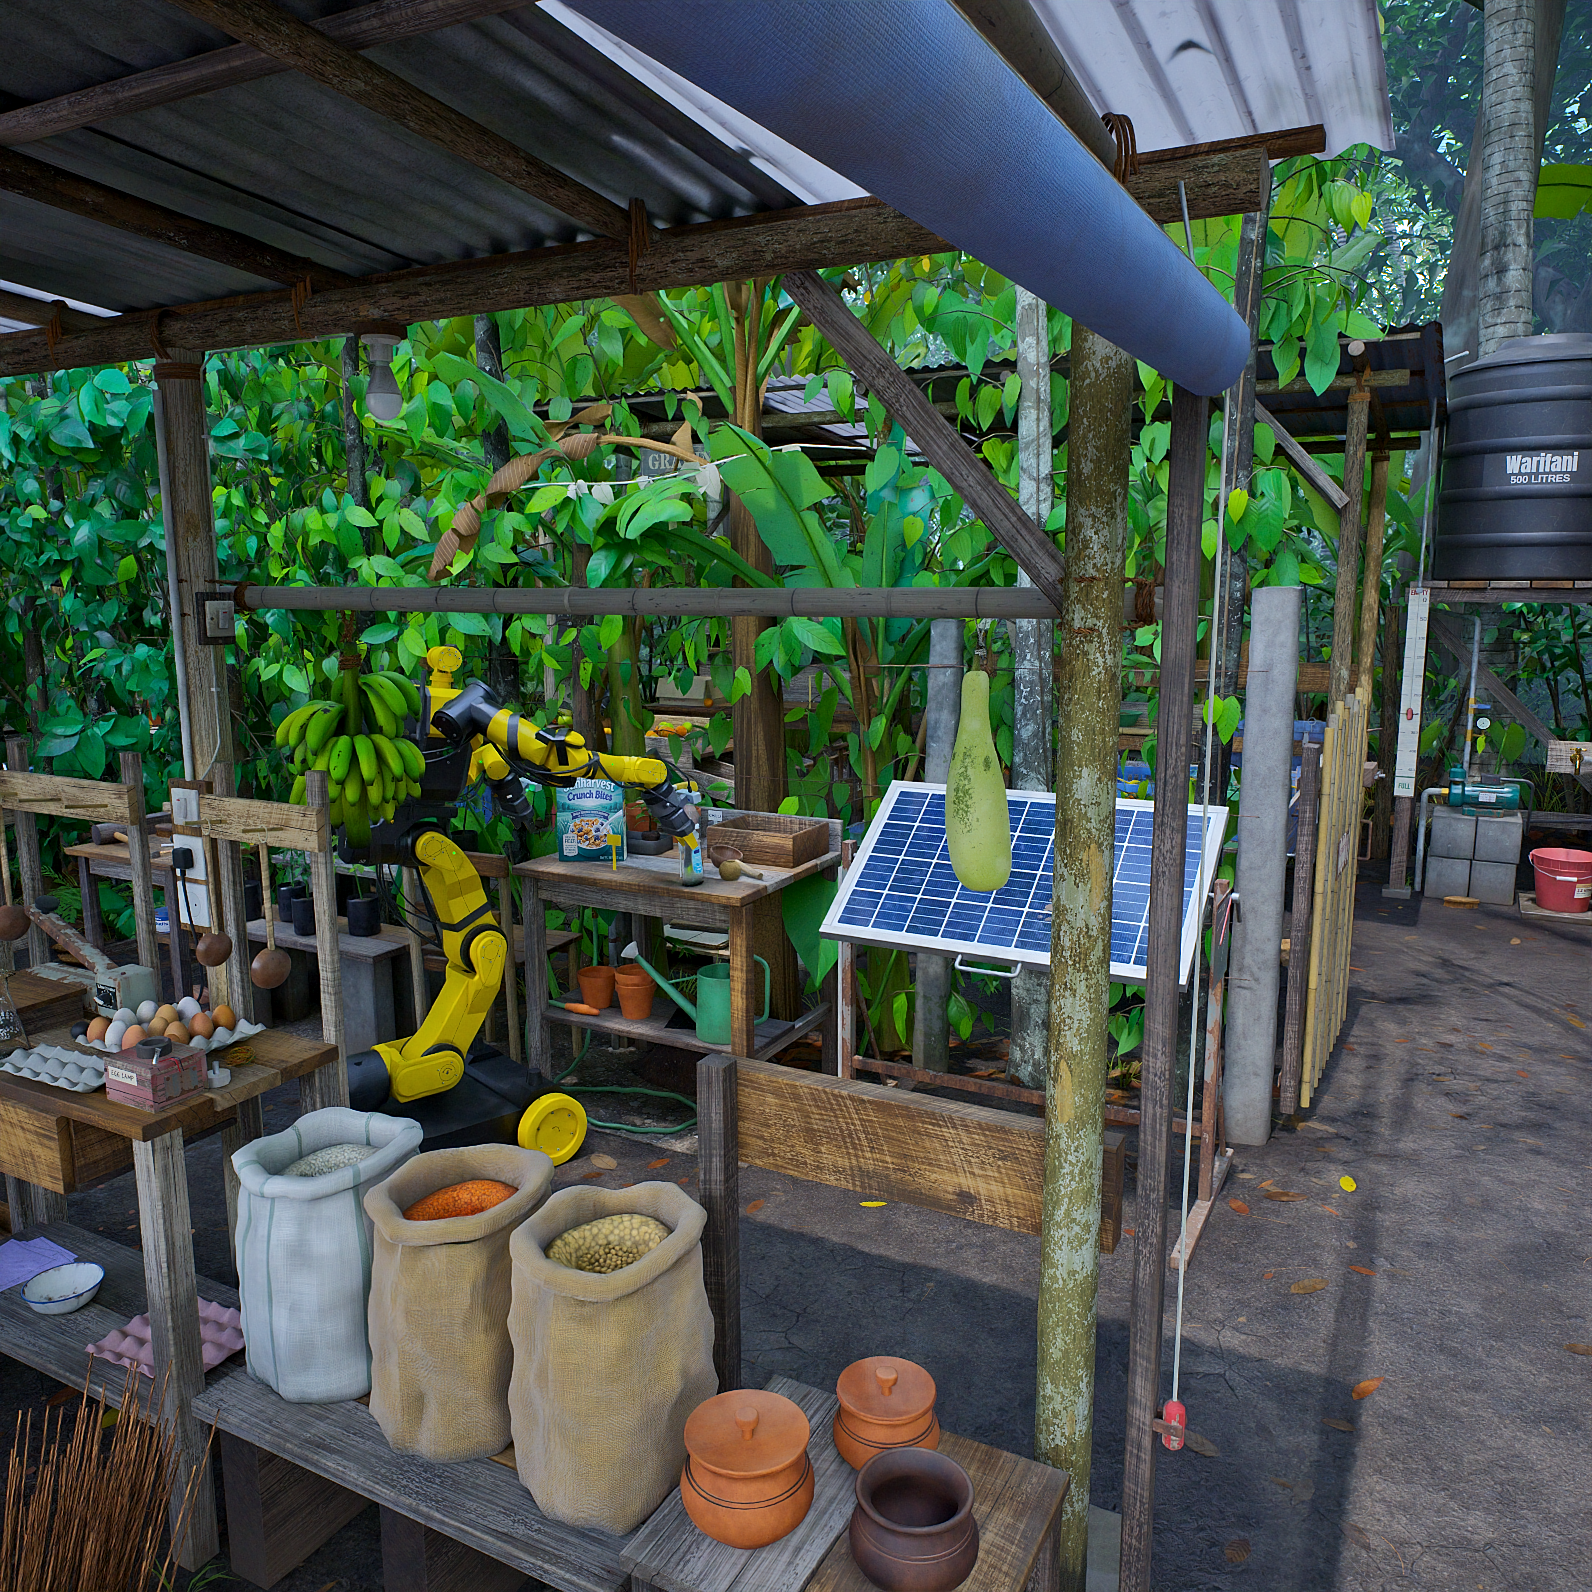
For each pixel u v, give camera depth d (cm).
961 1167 186.1
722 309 397.9
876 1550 145.8
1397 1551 212.8
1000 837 183.8
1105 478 154.3
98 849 475.9
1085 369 153.1
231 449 480.5
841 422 627.0
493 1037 446.3
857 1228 318.5
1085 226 82.3
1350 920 441.1
